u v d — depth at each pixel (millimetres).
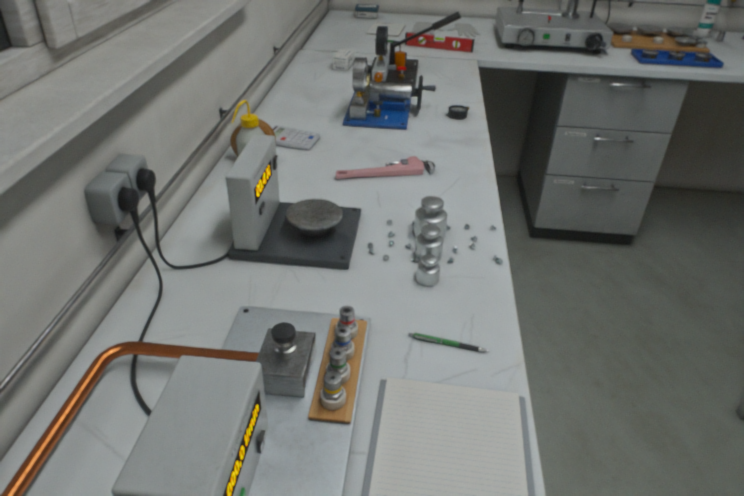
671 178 3407
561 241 2920
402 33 2695
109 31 1136
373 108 1860
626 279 2673
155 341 989
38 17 927
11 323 797
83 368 933
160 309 1056
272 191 1260
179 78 1277
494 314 1073
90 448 811
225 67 1564
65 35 964
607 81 2422
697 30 2813
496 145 3398
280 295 1100
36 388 864
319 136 1688
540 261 2771
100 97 886
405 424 857
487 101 3254
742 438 1955
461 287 1137
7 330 790
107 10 1083
